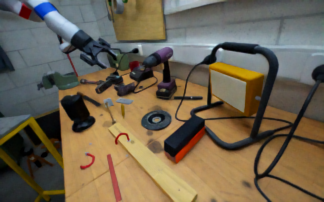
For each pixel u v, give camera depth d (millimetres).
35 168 1510
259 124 348
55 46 1714
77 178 362
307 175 293
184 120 501
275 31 426
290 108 471
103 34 1862
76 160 415
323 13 341
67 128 570
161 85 662
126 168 368
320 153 330
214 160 353
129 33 1153
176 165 355
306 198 259
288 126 406
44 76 922
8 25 1436
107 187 330
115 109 654
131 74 1000
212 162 349
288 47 388
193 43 692
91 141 480
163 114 547
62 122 617
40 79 1729
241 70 356
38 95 1767
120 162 388
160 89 668
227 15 520
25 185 1343
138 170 358
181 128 392
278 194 270
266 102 317
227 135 419
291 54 385
